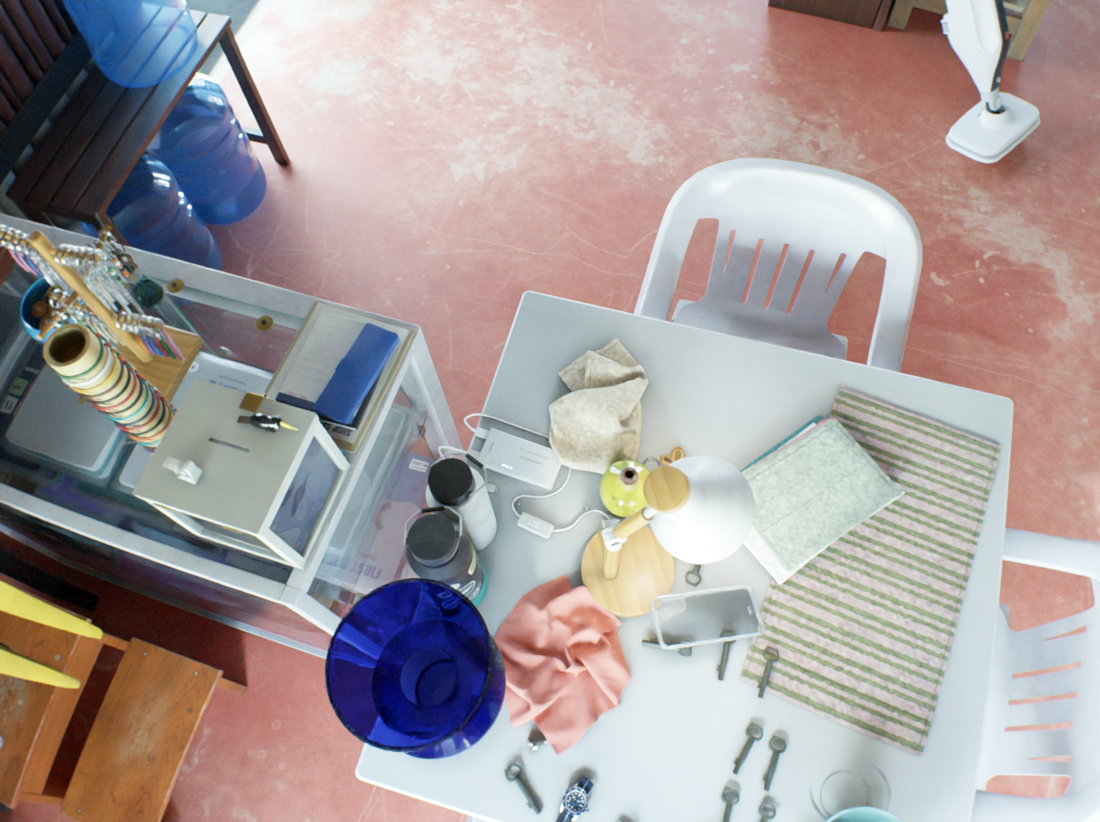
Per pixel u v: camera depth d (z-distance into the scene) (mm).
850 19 2882
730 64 2836
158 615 2123
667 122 2739
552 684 1325
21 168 2062
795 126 2715
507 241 2566
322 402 1162
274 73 2888
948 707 1299
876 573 1387
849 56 2836
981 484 1445
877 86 2777
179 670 1860
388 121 2780
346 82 2858
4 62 1873
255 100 2463
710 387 1543
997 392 2303
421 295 2495
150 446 1077
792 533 1388
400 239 2581
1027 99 2745
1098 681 1351
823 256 1786
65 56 2062
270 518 967
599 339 1593
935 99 2748
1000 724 1561
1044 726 1935
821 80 2794
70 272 1015
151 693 1840
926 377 2328
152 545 1125
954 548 1400
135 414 998
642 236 2557
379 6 3008
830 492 1415
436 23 2961
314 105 2819
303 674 2052
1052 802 1258
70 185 1994
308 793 1939
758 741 1291
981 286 2444
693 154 2681
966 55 2511
